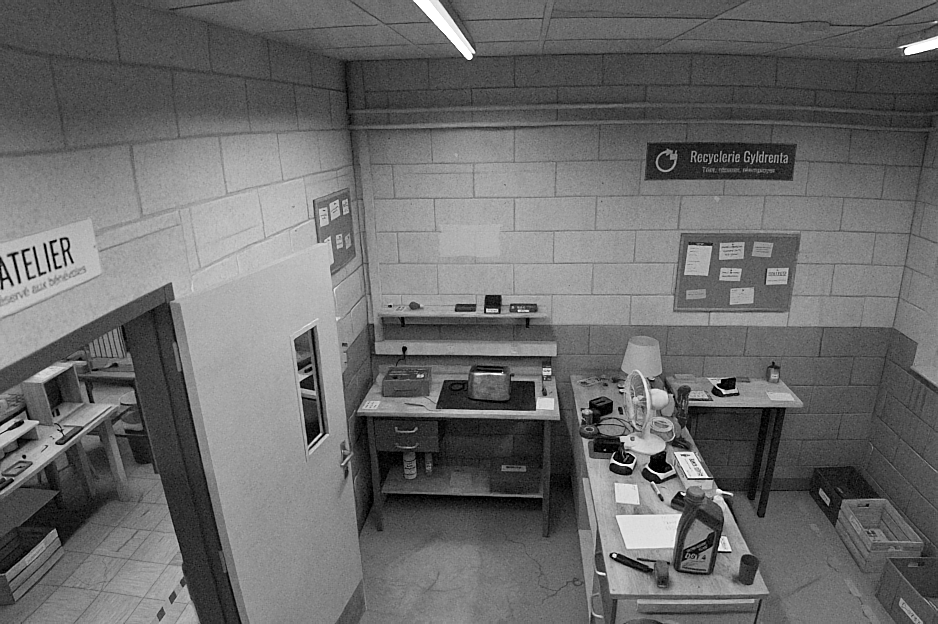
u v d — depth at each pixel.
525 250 3.671
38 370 1.193
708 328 3.744
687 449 3.004
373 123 3.489
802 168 3.365
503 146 3.471
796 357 3.760
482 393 3.545
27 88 1.148
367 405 3.559
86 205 1.351
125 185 1.501
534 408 3.469
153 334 1.717
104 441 3.939
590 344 3.848
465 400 3.588
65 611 3.092
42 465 3.213
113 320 1.455
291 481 2.344
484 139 3.466
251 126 2.230
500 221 3.623
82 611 3.093
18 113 1.128
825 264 3.544
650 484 2.730
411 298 3.842
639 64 3.259
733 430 3.971
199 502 1.930
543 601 3.218
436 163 3.540
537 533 3.757
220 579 2.042
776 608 3.066
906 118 3.203
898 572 2.879
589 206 3.547
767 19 1.990
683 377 3.779
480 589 3.314
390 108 3.401
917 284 3.361
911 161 3.280
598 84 3.317
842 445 3.944
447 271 3.760
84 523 3.852
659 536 2.376
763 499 3.782
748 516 3.850
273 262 2.163
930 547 3.179
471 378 3.536
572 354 3.886
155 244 1.644
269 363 2.142
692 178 3.438
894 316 3.608
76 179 1.310
